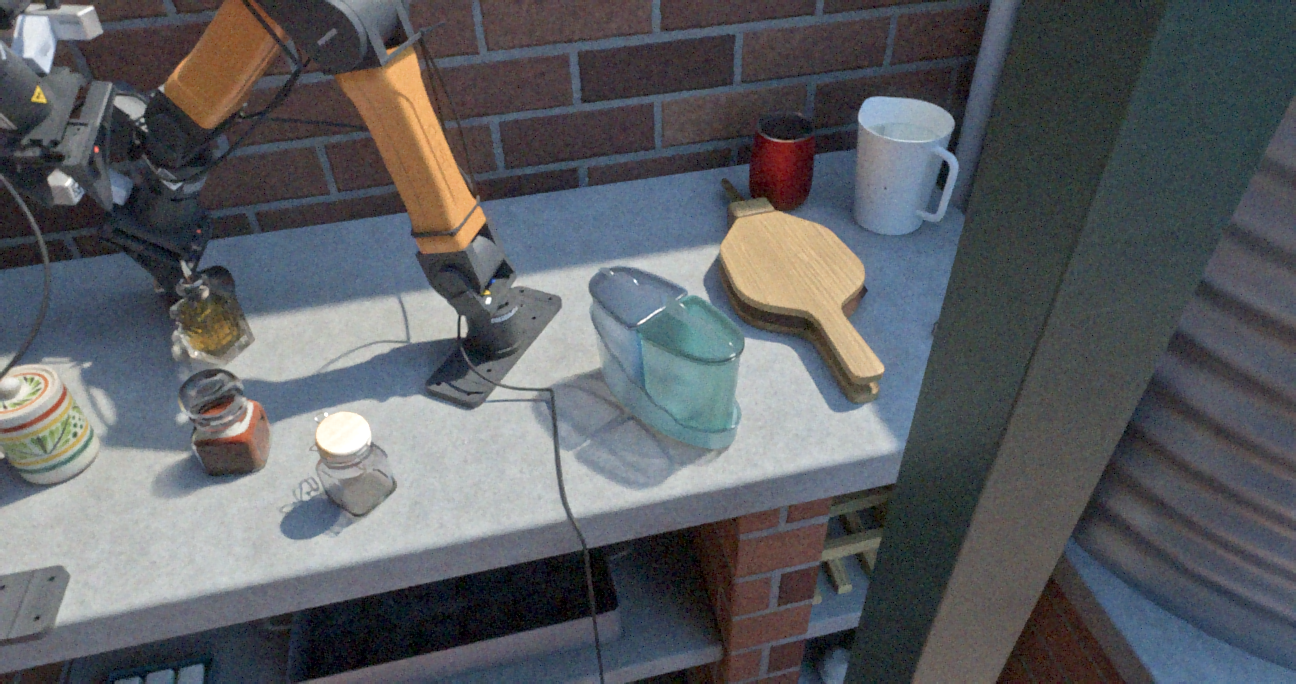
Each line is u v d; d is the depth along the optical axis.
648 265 1.104
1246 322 0.886
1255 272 0.857
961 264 0.431
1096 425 0.435
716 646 1.141
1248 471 0.949
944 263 1.096
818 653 1.605
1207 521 1.007
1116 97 0.308
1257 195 0.830
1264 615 1.039
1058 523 0.492
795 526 0.962
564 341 0.995
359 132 1.126
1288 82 0.316
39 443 0.810
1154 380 0.992
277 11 0.722
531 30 1.094
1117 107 0.309
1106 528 1.152
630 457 0.860
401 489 0.834
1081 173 0.333
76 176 0.805
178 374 0.964
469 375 0.939
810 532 0.977
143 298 1.071
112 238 0.945
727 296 1.053
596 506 0.815
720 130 1.254
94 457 0.867
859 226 1.163
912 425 0.518
